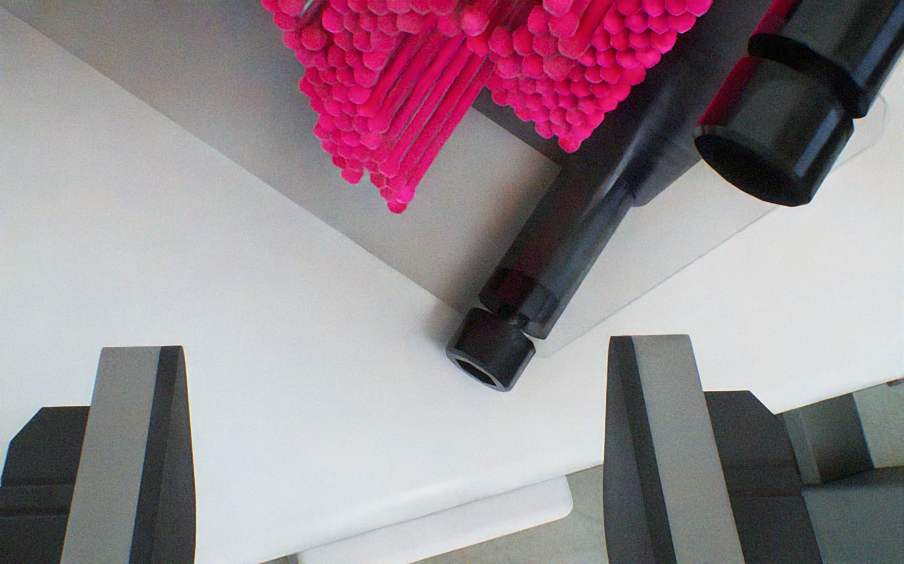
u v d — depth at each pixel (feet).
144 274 1.394
